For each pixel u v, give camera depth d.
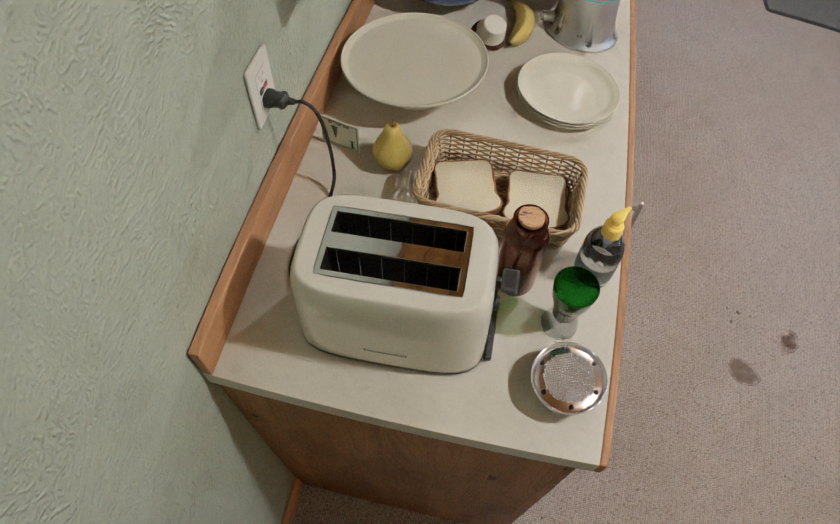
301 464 1.418
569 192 1.034
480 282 0.758
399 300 0.746
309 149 1.114
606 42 1.246
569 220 0.993
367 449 1.105
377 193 1.063
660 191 2.190
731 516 1.605
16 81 0.422
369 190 1.066
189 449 0.907
